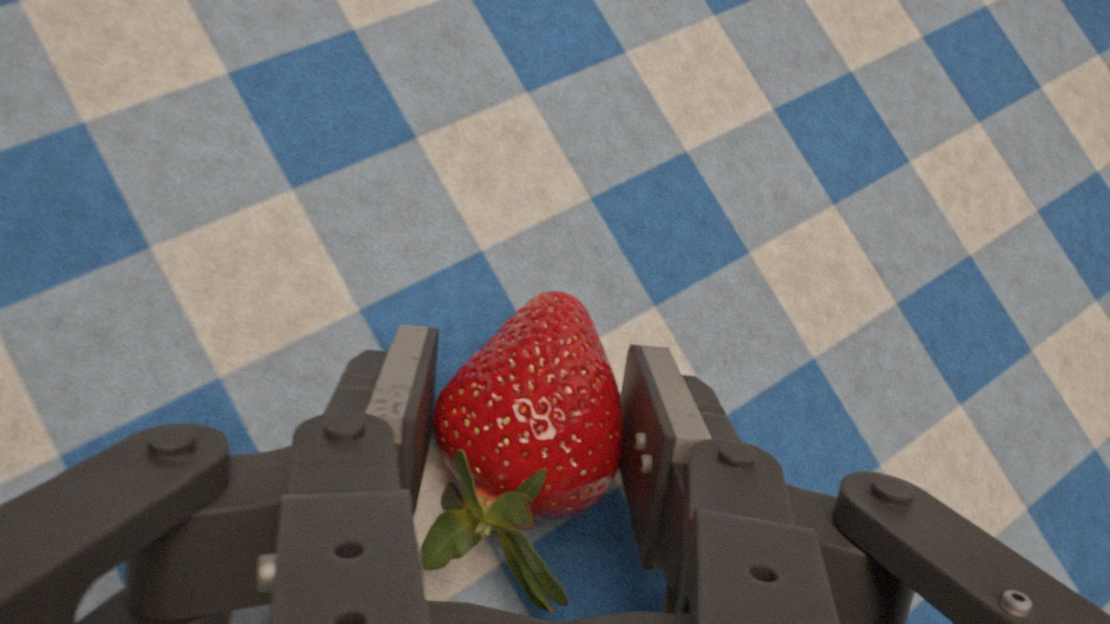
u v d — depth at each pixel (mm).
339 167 166
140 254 151
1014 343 202
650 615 77
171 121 159
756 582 73
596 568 158
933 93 217
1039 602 83
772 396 179
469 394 130
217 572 93
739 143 195
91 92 156
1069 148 226
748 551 77
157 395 145
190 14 166
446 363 161
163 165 156
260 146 163
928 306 198
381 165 169
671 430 112
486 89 180
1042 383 201
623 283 177
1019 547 186
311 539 71
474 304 166
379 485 89
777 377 181
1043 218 216
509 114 180
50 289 145
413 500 118
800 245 192
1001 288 206
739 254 187
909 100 214
